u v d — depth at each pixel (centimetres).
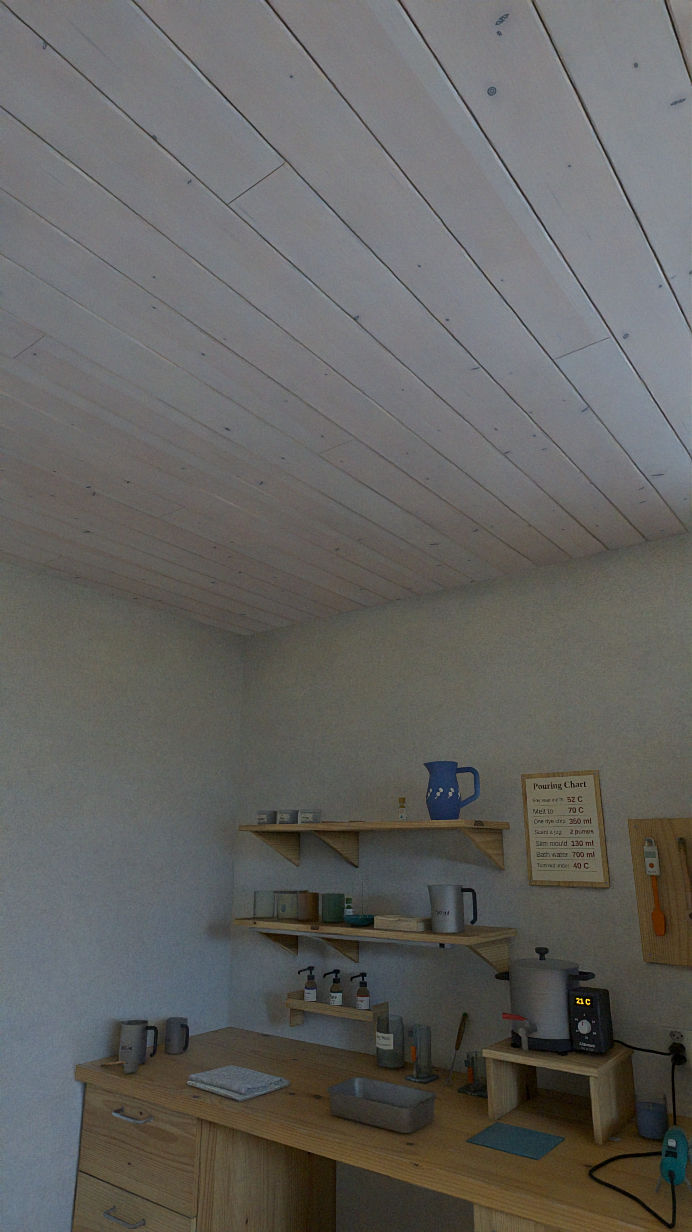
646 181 102.1
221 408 154.7
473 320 129.0
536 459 175.0
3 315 127.7
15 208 106.4
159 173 100.9
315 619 296.6
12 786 226.0
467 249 113.7
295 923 231.2
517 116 93.0
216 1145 199.3
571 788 216.4
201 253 114.4
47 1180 212.6
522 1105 188.2
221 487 188.6
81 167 100.0
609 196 104.5
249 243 112.5
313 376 144.2
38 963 222.2
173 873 267.1
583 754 217.9
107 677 260.4
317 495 192.8
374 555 232.3
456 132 95.1
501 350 136.7
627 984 195.8
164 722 276.6
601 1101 166.6
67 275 118.8
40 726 237.0
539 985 183.2
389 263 116.4
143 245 112.9
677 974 189.3
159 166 99.8
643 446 169.4
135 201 105.2
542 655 233.4
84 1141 219.2
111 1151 211.7
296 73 87.9
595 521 208.2
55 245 112.9
